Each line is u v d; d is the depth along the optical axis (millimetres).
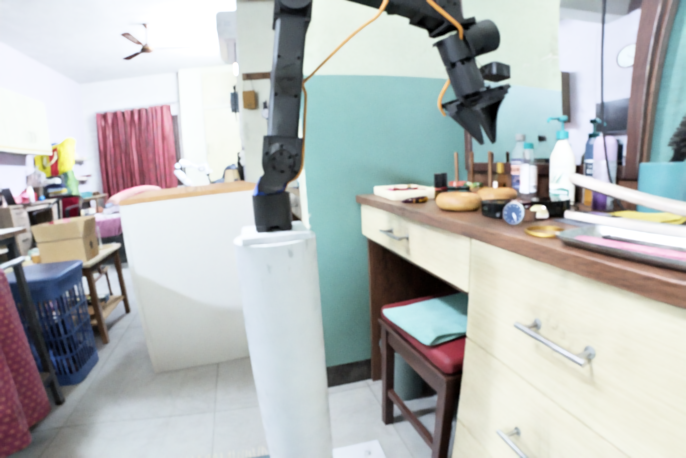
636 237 392
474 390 635
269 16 2931
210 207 1424
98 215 3878
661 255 313
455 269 678
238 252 536
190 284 1447
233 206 1459
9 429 820
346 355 1331
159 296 1406
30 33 3720
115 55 4813
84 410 1166
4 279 887
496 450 564
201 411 1203
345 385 1348
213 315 1507
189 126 6467
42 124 4063
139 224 1328
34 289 1181
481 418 612
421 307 927
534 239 455
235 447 1022
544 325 450
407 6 512
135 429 1082
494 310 565
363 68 1135
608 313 345
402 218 896
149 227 1346
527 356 487
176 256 1406
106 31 3935
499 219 615
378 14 494
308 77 551
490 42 541
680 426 285
